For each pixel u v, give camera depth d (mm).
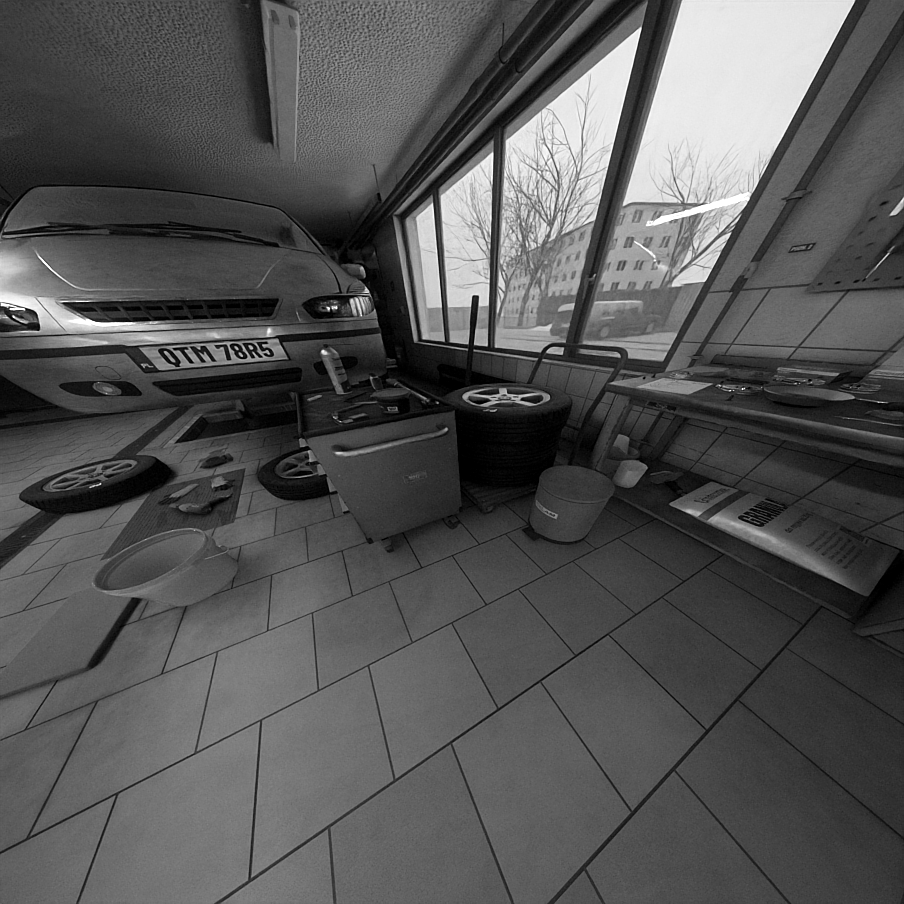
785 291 933
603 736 651
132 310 973
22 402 3875
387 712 708
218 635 904
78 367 978
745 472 1243
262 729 689
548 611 929
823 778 580
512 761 621
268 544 1269
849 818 534
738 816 542
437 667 795
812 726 652
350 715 706
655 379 951
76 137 1750
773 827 529
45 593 1080
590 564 1093
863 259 779
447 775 607
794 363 963
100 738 687
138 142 1823
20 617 992
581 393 1849
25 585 1119
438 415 797
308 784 604
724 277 1045
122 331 955
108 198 1689
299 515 1452
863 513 989
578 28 1136
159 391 1116
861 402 655
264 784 606
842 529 876
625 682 744
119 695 766
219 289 1042
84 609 980
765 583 987
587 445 1993
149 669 822
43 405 3989
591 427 1895
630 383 916
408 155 2112
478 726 677
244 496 1636
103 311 931
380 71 1387
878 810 541
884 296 785
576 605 944
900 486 896
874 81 681
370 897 482
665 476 1248
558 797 573
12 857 535
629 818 546
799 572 825
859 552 806
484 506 1246
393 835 539
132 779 622
